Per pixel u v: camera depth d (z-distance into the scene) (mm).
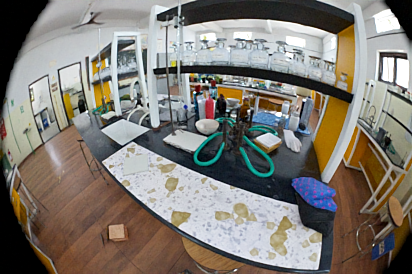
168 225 314
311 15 285
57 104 2011
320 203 294
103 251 563
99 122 912
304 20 359
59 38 1055
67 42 1467
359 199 958
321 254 191
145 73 5214
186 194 411
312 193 320
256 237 284
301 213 311
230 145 672
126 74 968
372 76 1231
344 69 348
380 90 1035
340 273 313
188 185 445
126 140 1036
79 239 522
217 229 310
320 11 223
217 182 463
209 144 676
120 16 2604
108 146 616
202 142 646
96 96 1341
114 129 956
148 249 739
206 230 307
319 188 337
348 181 1281
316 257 188
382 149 626
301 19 361
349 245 527
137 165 500
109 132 913
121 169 477
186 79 911
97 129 796
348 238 603
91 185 1163
